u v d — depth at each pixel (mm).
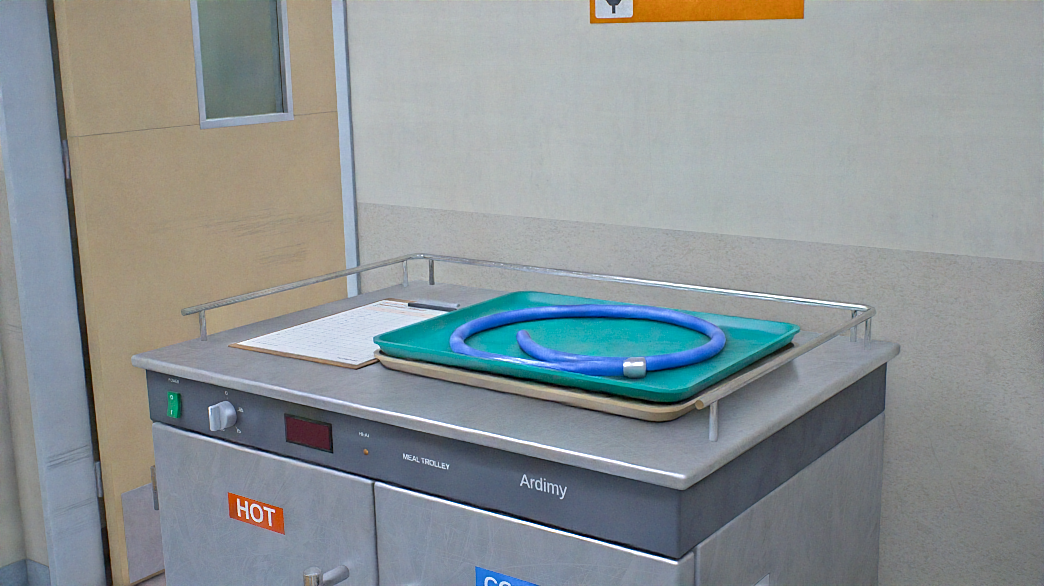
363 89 2140
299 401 1422
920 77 1573
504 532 1289
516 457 1260
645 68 1805
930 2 1548
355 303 1869
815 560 1447
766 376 1437
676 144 1798
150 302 3099
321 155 3521
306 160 3476
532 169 1959
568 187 1925
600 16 1832
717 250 1791
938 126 1571
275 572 1525
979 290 1579
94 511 3097
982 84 1530
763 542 1319
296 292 3500
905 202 1615
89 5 2869
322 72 3489
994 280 1566
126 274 3032
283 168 3409
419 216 2118
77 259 3137
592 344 1504
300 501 1472
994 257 1560
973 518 1640
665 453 1189
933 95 1567
